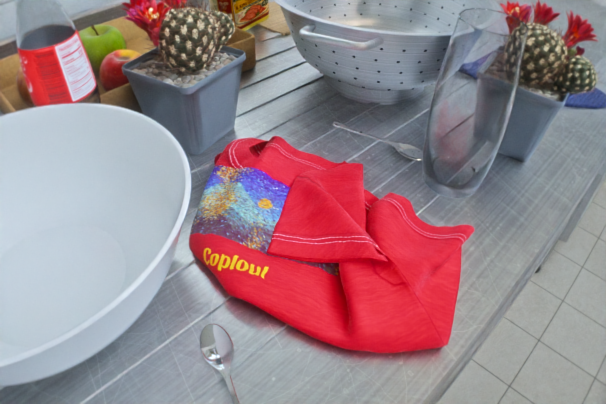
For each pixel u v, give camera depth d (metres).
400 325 0.298
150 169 0.348
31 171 0.360
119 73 0.478
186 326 0.308
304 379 0.286
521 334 1.328
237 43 0.554
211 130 0.450
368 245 0.330
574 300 1.425
